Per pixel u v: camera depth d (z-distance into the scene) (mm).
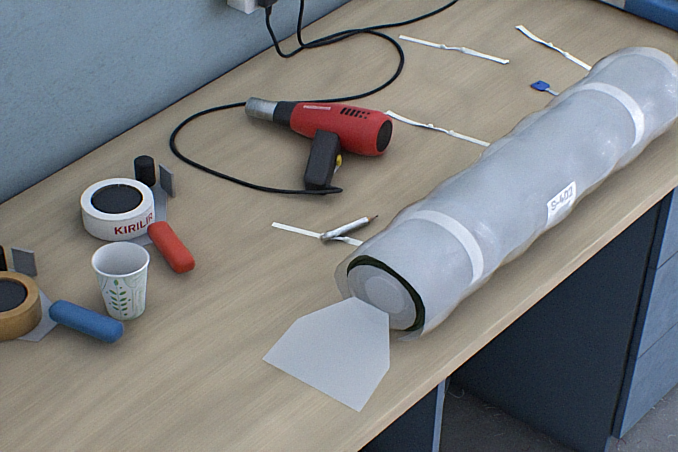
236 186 2577
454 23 2962
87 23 2488
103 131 2651
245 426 2171
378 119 2599
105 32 2532
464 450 3292
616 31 2948
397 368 2261
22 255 2374
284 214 2524
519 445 3304
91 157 2632
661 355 3138
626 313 2956
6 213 2517
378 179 2596
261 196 2558
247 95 2775
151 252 2449
